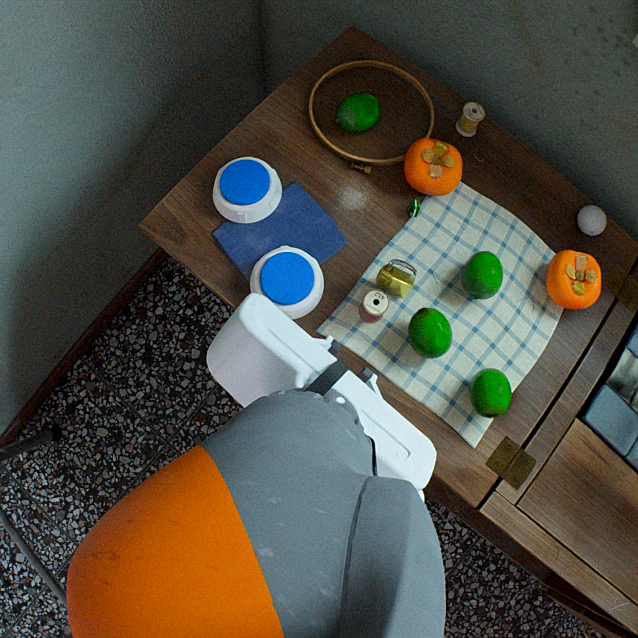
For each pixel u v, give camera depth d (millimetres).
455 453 624
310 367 401
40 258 959
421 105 723
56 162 814
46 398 1363
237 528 192
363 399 413
